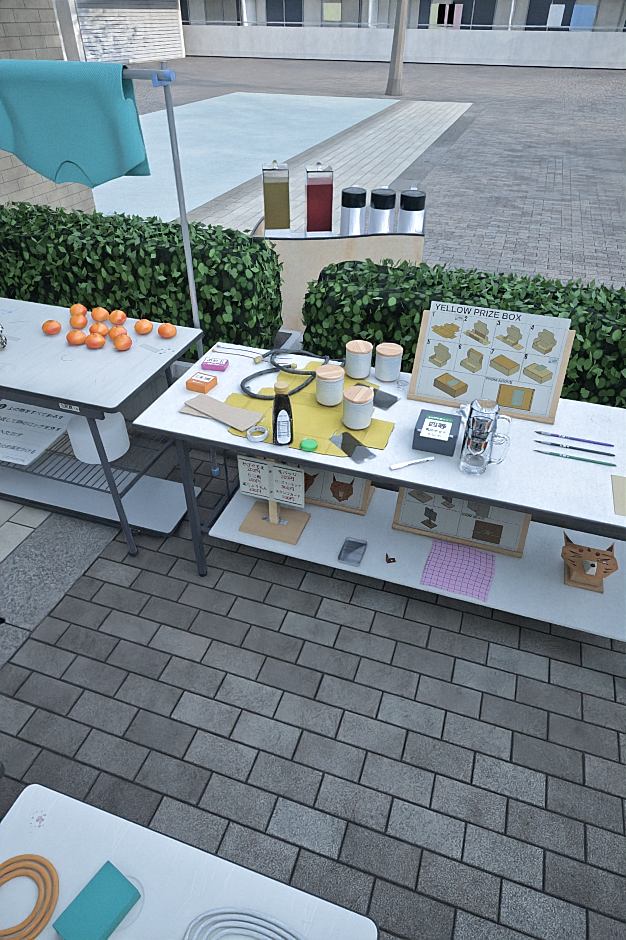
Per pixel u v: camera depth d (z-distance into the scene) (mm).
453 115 12223
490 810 1587
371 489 2294
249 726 1768
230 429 1773
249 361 2123
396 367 1971
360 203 2778
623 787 1636
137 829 909
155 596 2160
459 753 1708
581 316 2036
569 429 1792
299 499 2013
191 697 1841
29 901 835
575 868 1481
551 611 1848
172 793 1615
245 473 2024
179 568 2265
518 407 1836
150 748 1716
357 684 1881
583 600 1884
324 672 1917
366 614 2099
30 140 1955
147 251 2393
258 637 2019
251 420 1799
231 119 11544
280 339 2801
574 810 1588
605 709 1819
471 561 2011
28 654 1959
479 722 1783
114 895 819
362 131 10516
